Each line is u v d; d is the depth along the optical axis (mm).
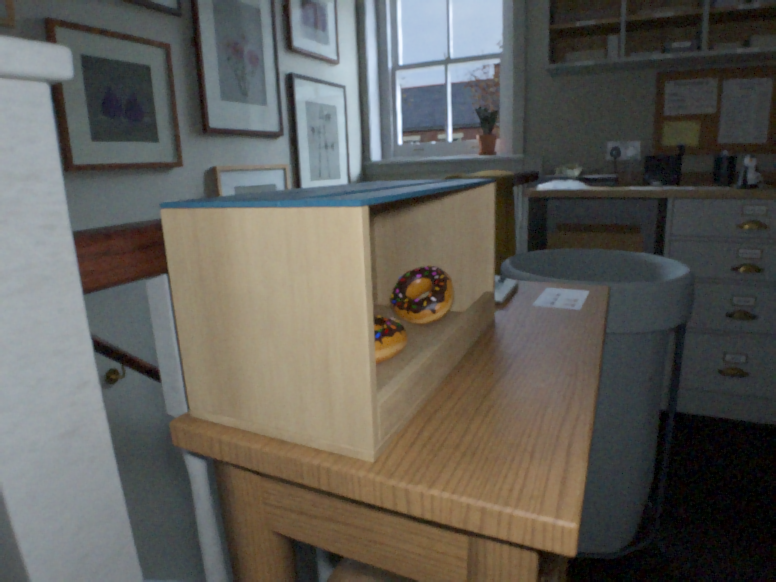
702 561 1185
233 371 431
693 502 1403
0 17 1111
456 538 398
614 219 2345
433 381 503
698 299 1772
